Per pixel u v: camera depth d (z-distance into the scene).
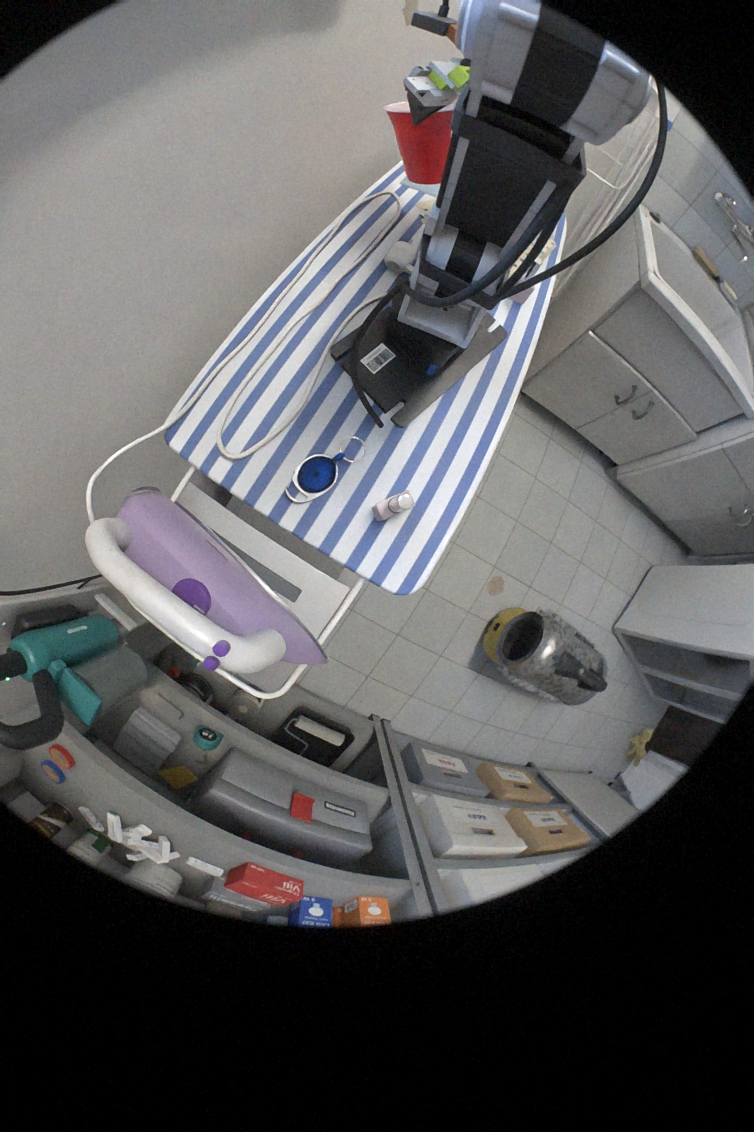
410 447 0.381
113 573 0.230
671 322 0.534
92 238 0.212
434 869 0.255
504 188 0.158
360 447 0.382
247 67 0.191
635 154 0.441
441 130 0.289
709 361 0.485
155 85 0.144
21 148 0.098
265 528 0.788
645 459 0.971
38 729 0.165
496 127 0.111
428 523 0.360
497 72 0.062
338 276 0.433
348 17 0.190
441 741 0.979
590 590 1.112
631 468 1.045
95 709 0.257
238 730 0.606
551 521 1.196
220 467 0.378
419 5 0.212
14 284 0.167
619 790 0.654
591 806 0.453
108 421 0.365
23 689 0.333
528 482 1.238
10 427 0.227
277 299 0.424
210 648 0.221
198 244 0.337
